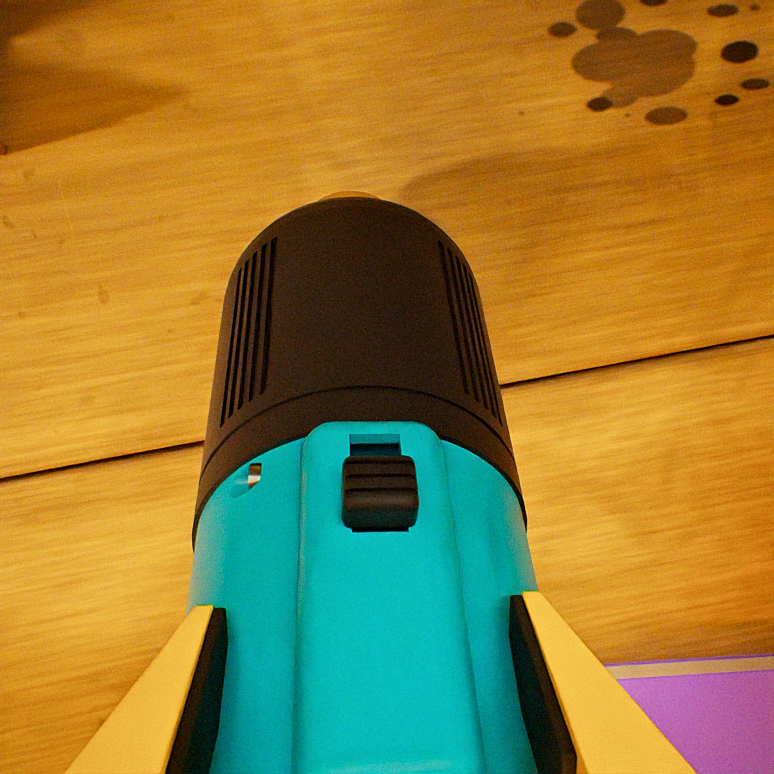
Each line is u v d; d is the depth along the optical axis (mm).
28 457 258
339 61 237
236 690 115
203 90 236
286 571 124
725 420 281
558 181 253
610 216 258
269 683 113
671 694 294
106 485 264
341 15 234
